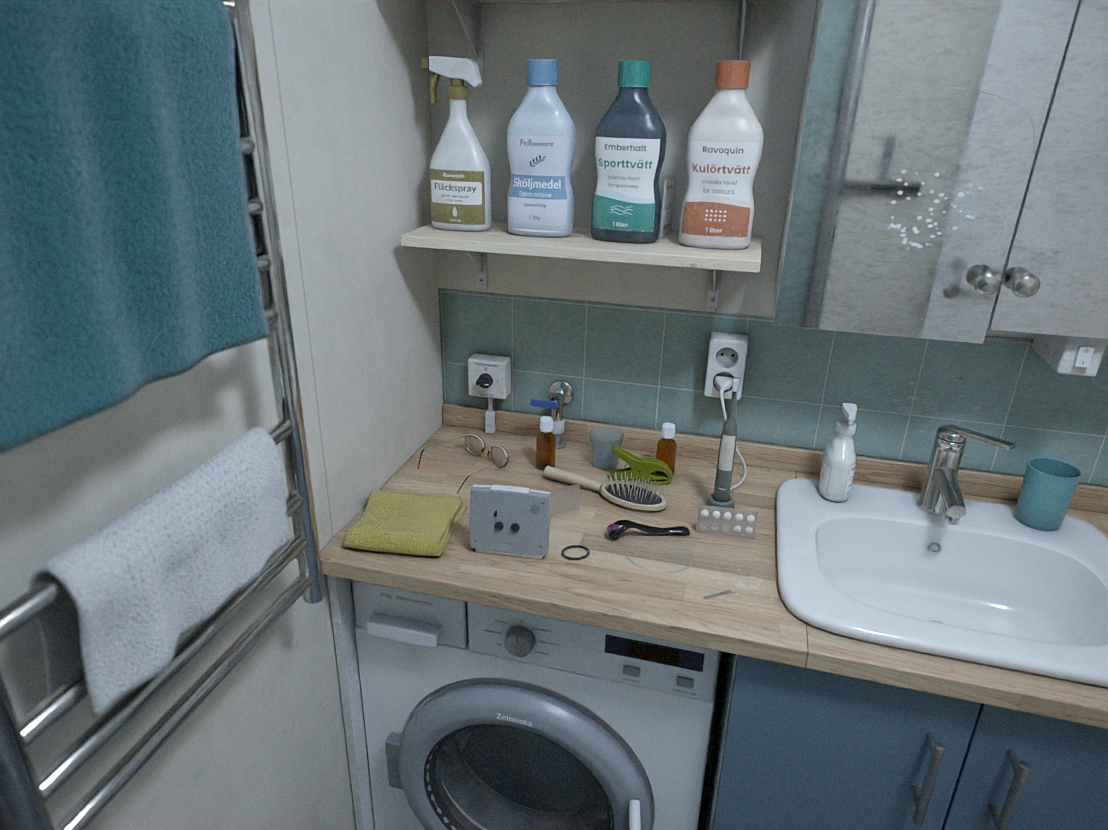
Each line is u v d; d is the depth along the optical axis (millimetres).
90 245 572
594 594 1063
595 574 1106
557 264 1397
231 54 695
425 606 1191
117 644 653
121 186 599
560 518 1247
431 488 1332
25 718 605
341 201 1095
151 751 732
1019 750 962
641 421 1472
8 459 640
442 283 1474
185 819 928
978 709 955
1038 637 1156
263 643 1041
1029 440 1293
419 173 1335
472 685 1223
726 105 1097
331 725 1269
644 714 1162
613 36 1224
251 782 1057
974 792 1004
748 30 1164
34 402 546
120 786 698
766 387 1379
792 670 1007
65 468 695
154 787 866
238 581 802
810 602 1028
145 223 618
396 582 1108
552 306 1428
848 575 1266
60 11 529
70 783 749
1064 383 1244
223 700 970
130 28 581
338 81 1051
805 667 999
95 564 626
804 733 1041
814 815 1093
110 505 751
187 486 734
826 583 1068
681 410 1441
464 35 1284
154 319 643
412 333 1387
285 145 952
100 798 680
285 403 883
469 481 1357
